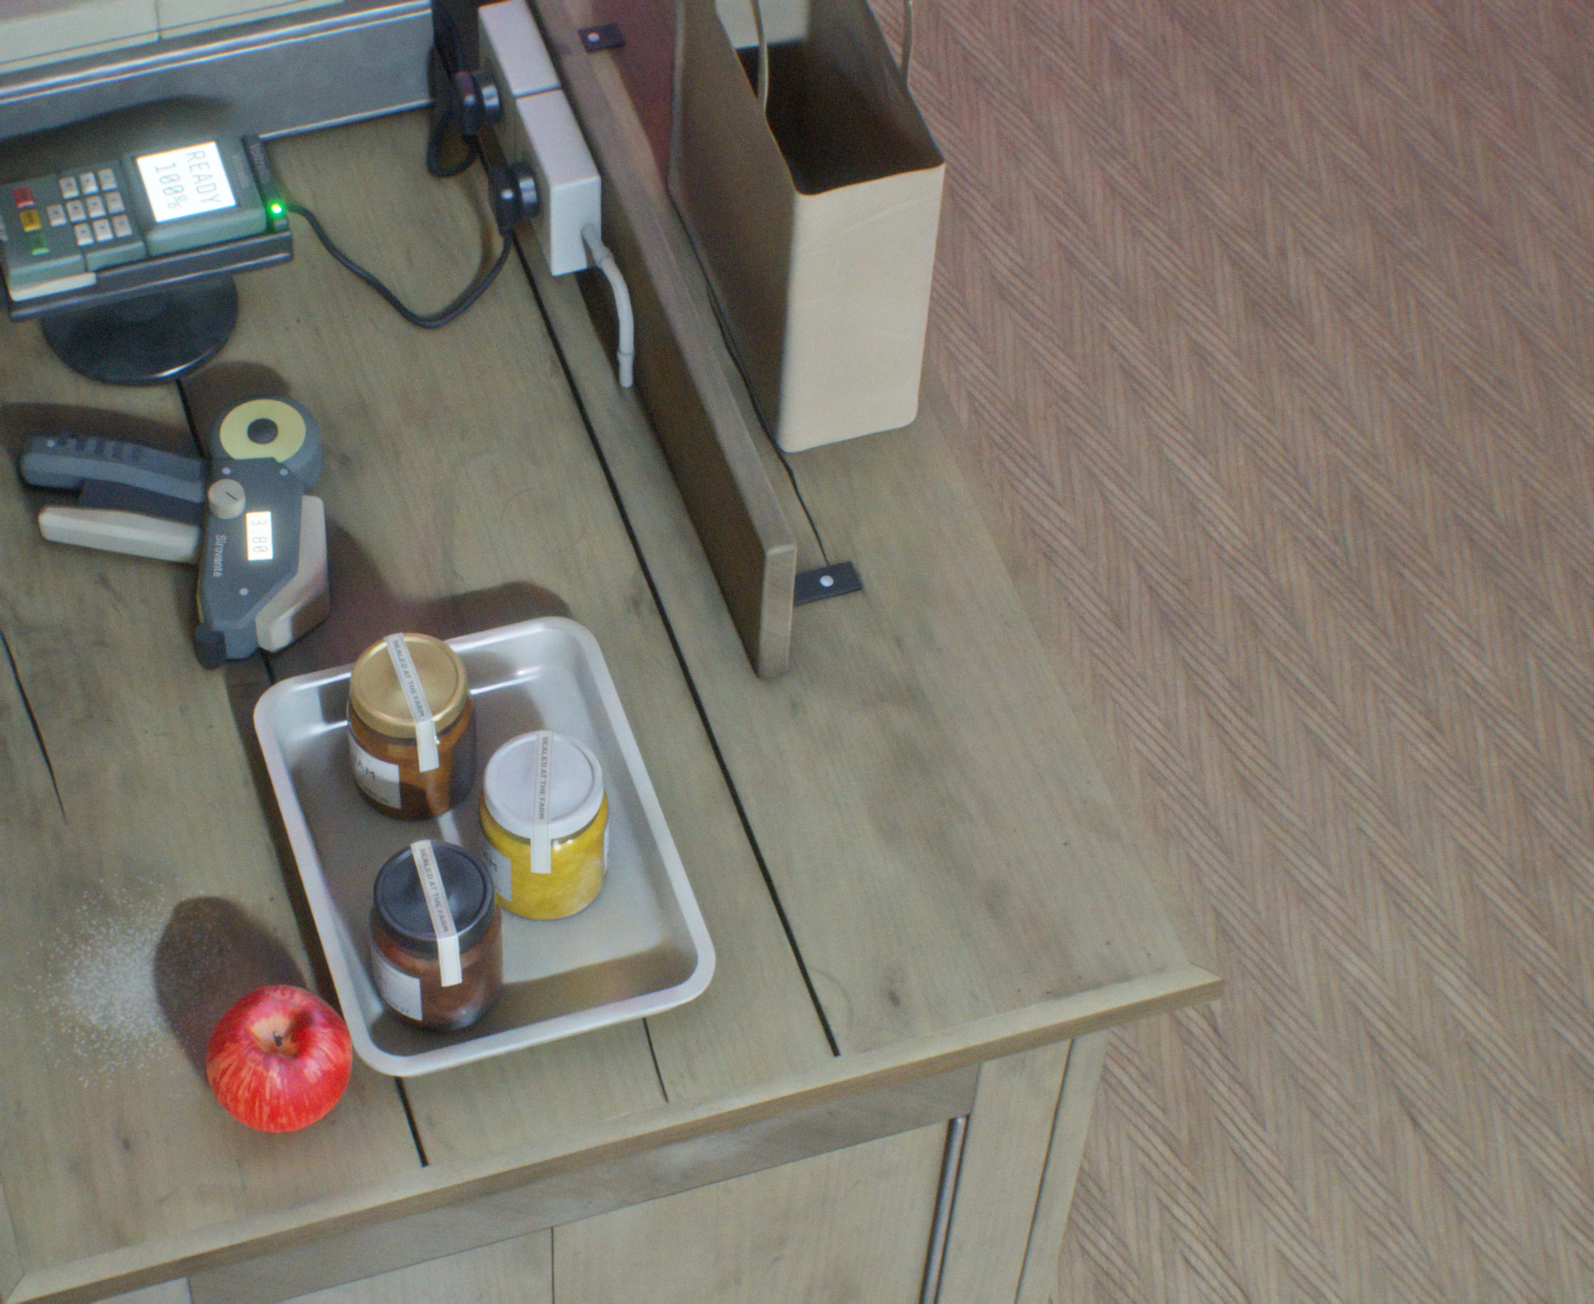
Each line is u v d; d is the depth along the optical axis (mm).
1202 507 3491
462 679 2120
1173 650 3394
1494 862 3260
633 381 2381
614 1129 2065
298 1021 2016
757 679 2244
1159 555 3457
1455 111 3789
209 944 2135
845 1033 2100
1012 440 3538
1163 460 3524
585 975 2119
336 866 2162
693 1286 2383
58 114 2416
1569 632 3405
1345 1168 3084
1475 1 3880
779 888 2157
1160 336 3614
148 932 2140
